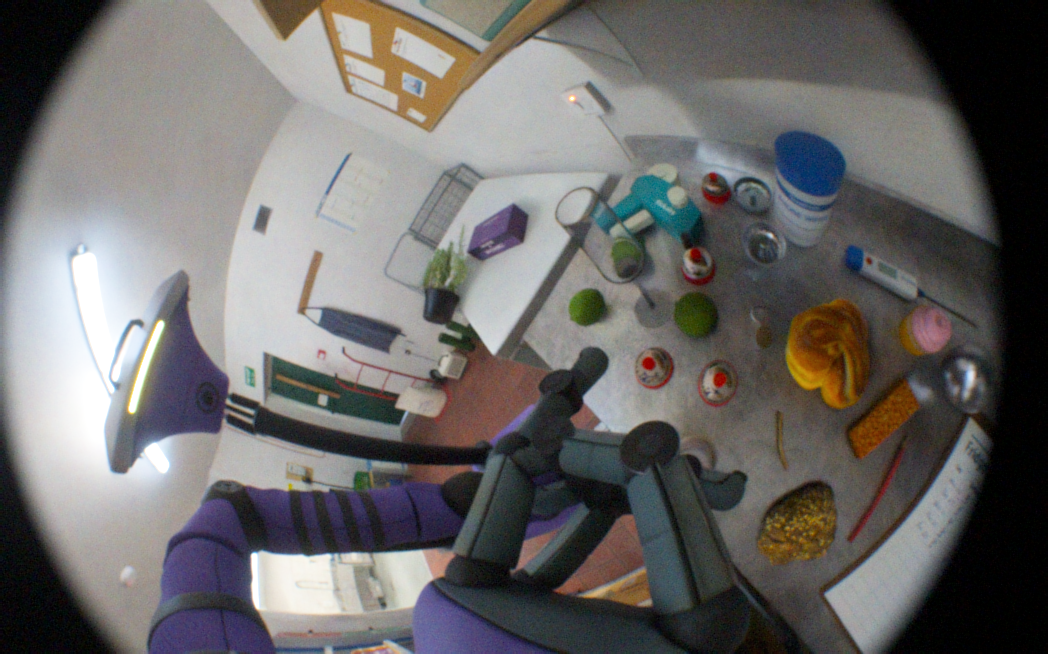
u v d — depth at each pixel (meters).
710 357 0.241
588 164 0.652
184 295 0.118
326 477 1.922
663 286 0.331
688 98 0.180
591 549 0.056
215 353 1.085
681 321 0.255
